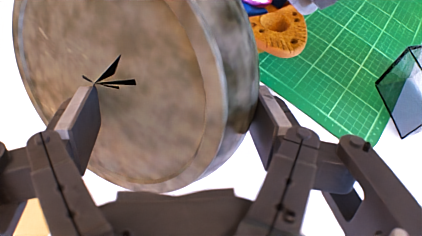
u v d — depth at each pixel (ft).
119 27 0.334
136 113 0.396
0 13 1.239
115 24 0.334
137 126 0.409
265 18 0.920
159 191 0.458
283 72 1.070
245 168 0.892
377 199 0.230
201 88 0.332
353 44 1.167
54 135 0.276
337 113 0.991
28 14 0.390
